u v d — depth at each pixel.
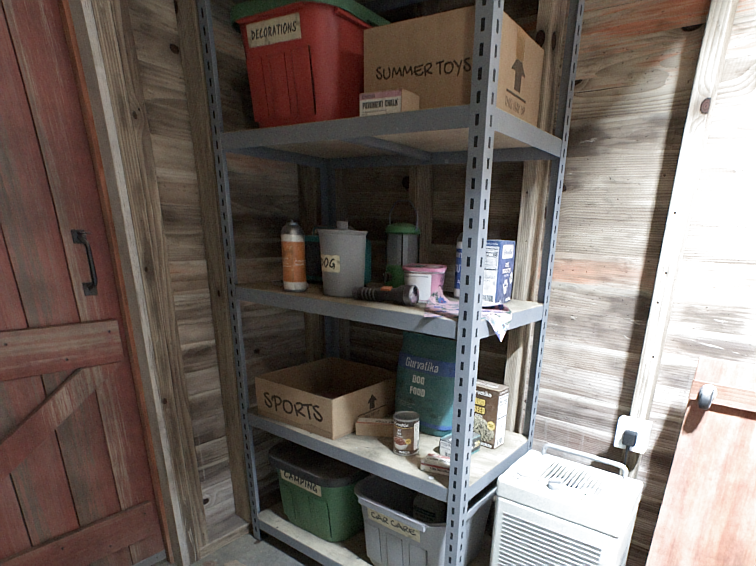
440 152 1.464
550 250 1.322
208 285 1.601
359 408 1.526
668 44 1.171
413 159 1.522
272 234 1.762
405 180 1.688
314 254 1.561
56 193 1.206
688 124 1.112
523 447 1.498
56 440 1.324
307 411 1.487
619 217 1.334
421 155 1.442
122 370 1.425
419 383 1.491
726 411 1.161
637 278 1.349
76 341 1.292
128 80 1.210
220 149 1.363
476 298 1.038
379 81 1.133
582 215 1.388
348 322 2.001
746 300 1.219
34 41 1.122
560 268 1.463
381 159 1.589
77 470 1.384
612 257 1.368
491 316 1.133
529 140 1.083
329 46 1.163
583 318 1.462
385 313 1.181
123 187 1.247
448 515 1.235
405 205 1.715
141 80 1.312
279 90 1.245
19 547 1.310
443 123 0.967
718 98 1.146
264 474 1.984
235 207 1.619
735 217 1.186
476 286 1.026
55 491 1.350
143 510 1.552
